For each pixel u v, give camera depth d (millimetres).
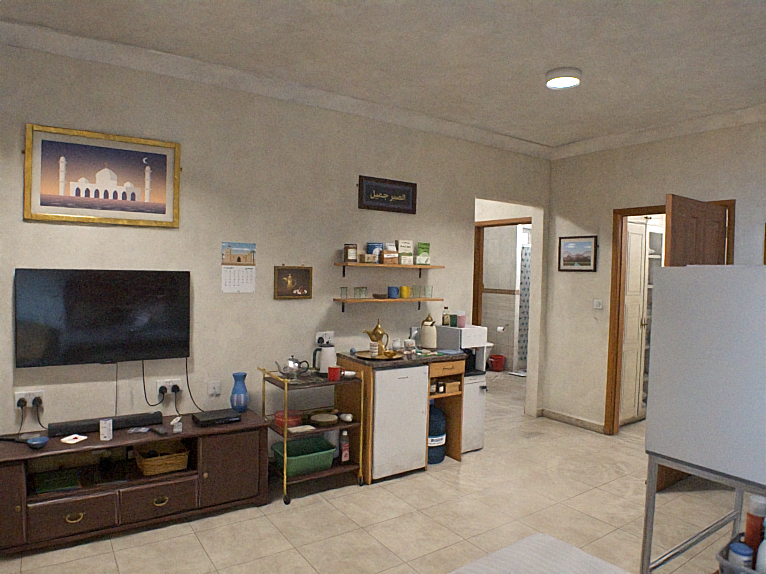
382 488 3516
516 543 1760
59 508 2546
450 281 4591
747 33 2569
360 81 3532
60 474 2778
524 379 7309
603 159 4813
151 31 2781
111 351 3003
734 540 1669
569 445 4471
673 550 2332
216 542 2735
